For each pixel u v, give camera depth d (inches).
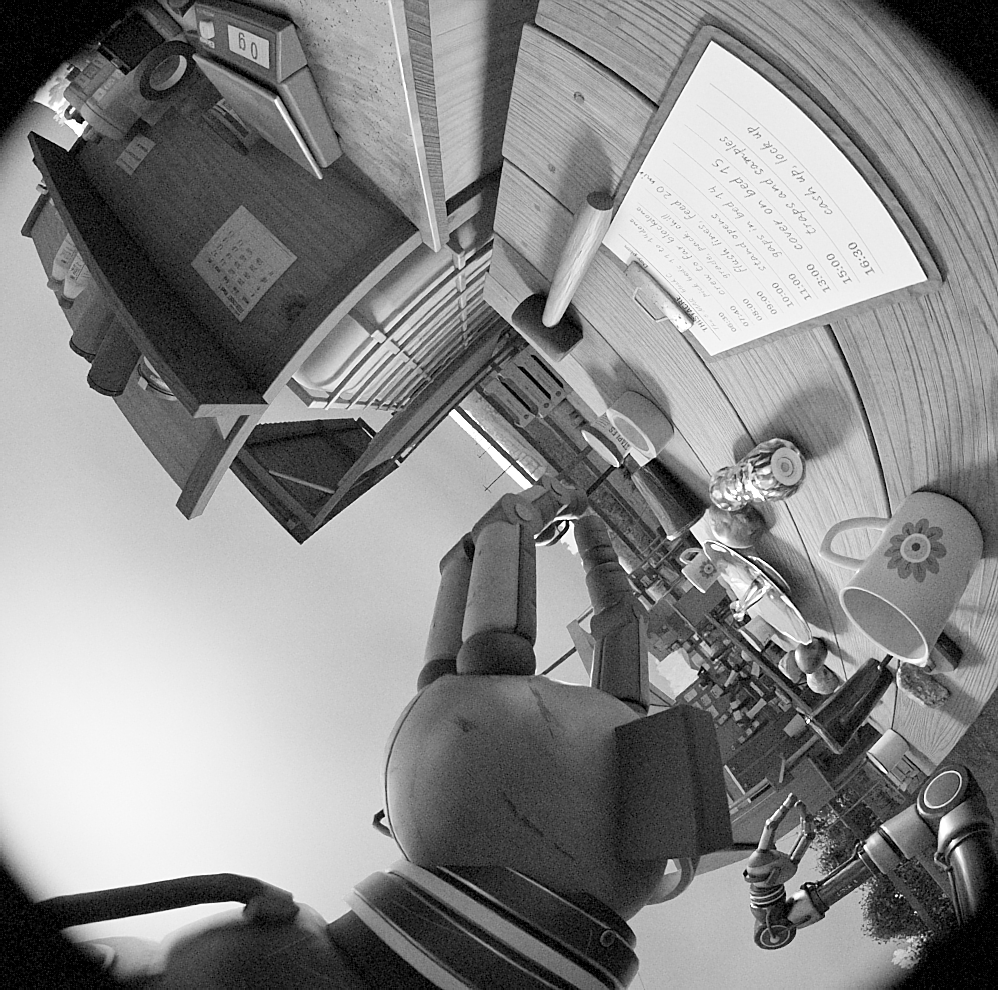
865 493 8.44
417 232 17.11
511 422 176.95
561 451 346.30
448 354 50.87
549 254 13.94
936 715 8.48
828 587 15.13
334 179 15.86
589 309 15.92
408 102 6.38
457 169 13.52
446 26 4.33
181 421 18.62
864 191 2.56
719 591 160.15
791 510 14.09
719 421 14.50
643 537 334.68
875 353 5.08
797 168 3.29
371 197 16.71
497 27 5.05
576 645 152.93
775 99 2.32
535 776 2.04
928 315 3.17
